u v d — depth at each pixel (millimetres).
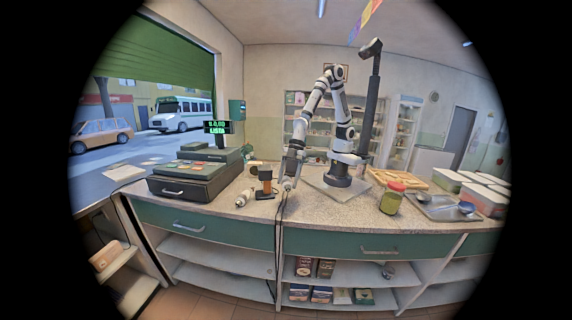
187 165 685
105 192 586
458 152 3511
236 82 3155
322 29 2369
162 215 655
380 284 702
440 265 601
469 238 514
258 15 2013
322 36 2632
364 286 705
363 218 568
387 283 704
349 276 762
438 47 2112
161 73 1533
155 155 1219
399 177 982
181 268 1010
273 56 3192
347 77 3183
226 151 791
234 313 856
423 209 617
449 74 2774
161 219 669
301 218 560
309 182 828
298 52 3107
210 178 618
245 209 593
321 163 3688
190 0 1419
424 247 553
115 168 864
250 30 2490
